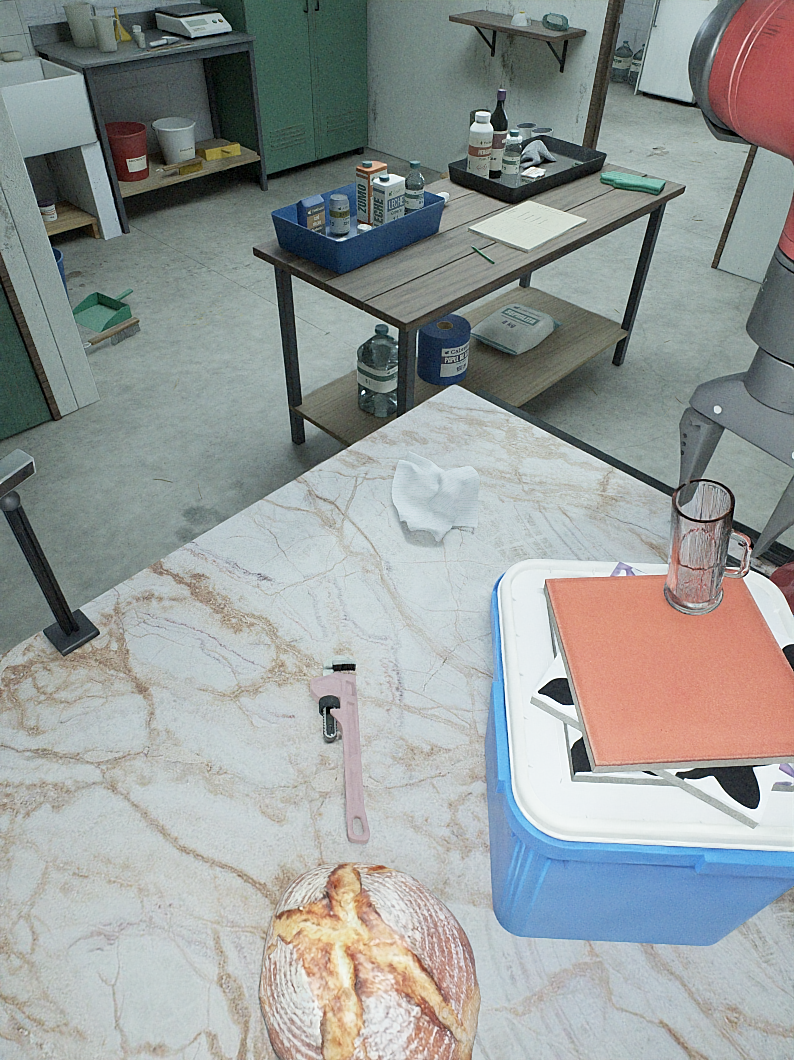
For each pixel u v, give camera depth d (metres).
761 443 0.476
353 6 4.748
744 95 0.411
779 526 0.492
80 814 0.895
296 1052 0.675
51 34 3.985
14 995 0.757
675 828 0.573
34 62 3.896
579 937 0.799
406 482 1.330
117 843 0.871
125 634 1.094
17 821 0.887
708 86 0.437
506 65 4.459
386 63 5.077
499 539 1.258
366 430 2.676
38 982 0.765
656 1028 0.749
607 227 2.560
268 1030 0.705
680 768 0.592
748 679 0.638
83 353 2.924
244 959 0.785
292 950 0.710
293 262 2.270
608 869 0.645
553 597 0.702
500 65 4.486
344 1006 0.671
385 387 2.630
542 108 4.432
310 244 2.222
